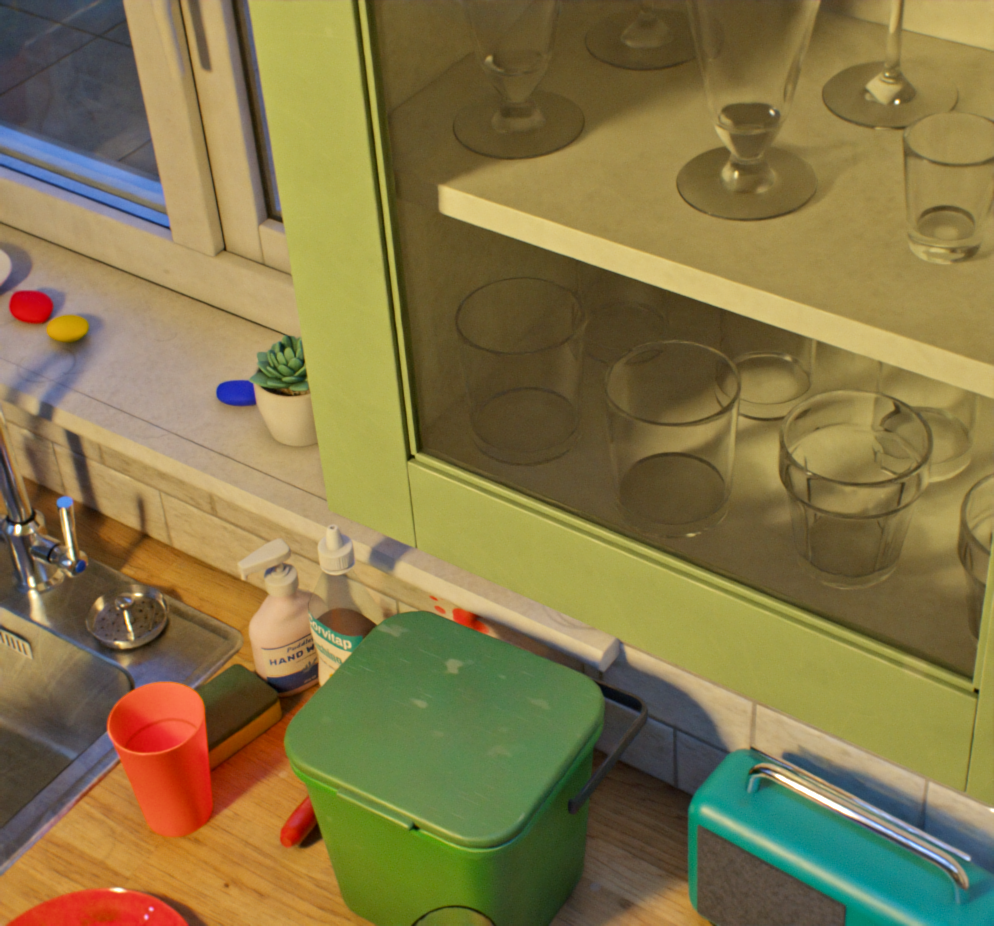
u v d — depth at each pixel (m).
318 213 1.046
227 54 1.834
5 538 1.925
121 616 1.916
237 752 1.781
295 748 1.511
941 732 0.990
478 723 1.520
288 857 1.685
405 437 1.118
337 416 1.142
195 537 1.959
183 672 1.860
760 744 1.608
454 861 1.474
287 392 1.833
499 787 1.469
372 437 1.134
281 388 1.824
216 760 1.762
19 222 2.166
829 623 1.001
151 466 1.865
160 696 1.692
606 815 1.699
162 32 1.780
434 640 1.592
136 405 1.918
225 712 1.776
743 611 1.027
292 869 1.674
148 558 1.991
